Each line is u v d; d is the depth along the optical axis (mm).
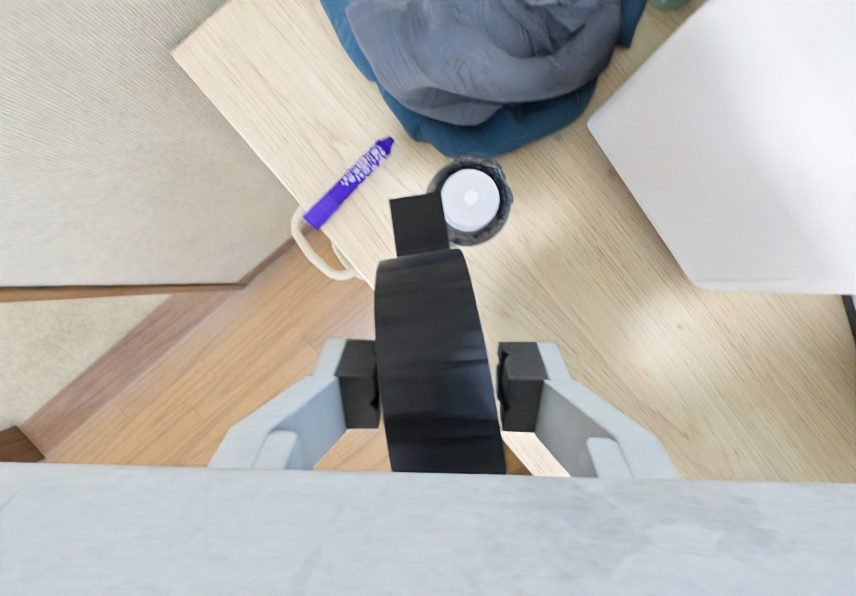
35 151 391
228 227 822
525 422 97
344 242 398
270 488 57
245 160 664
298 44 393
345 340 104
